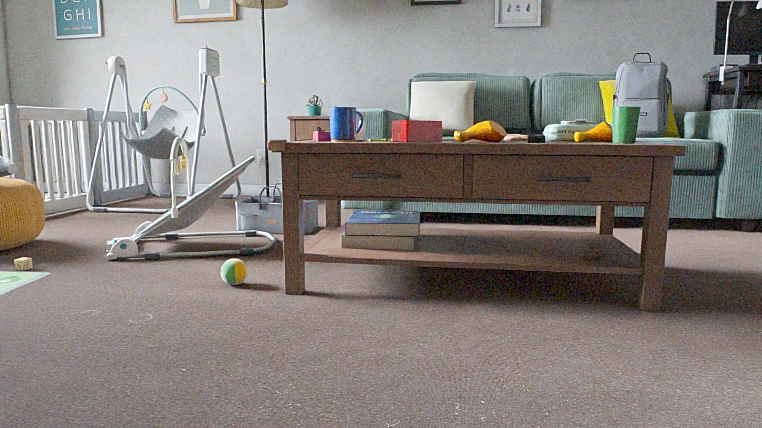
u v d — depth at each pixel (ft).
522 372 3.442
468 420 2.867
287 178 4.920
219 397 3.113
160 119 11.807
